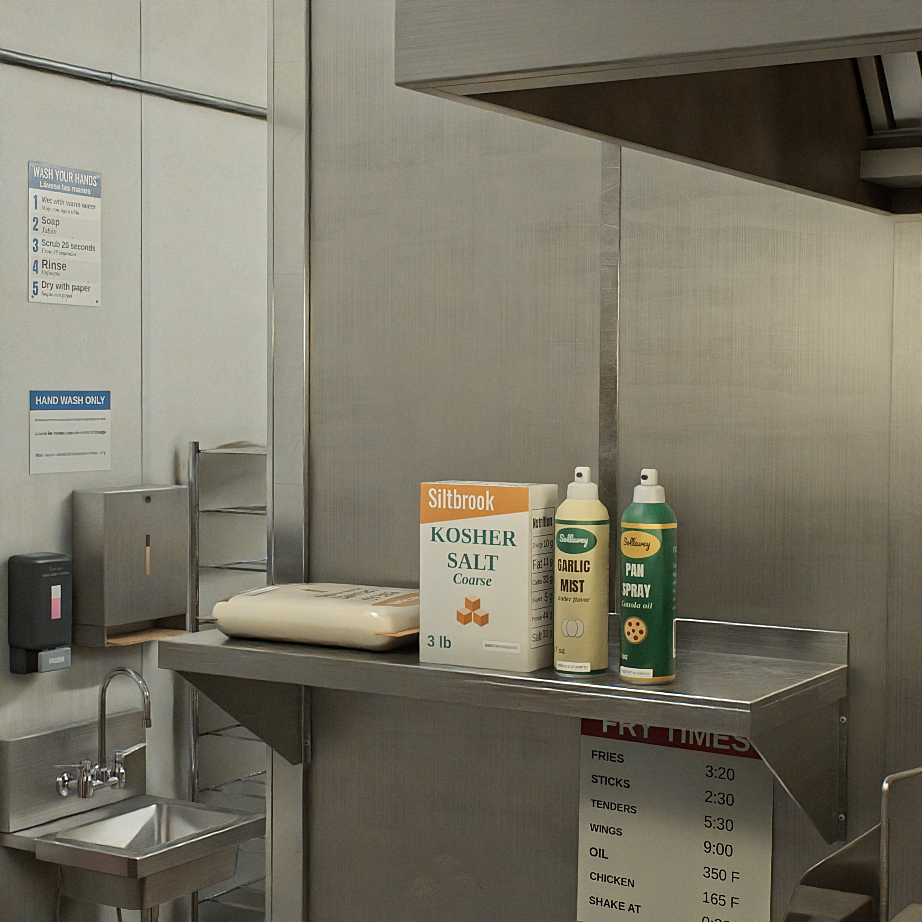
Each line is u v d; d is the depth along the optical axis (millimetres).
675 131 1619
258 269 4466
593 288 2390
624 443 2373
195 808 3984
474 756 2514
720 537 2305
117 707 4069
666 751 2352
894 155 2030
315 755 2661
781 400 2255
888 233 2175
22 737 3778
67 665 3794
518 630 2138
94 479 3983
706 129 1678
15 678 3794
